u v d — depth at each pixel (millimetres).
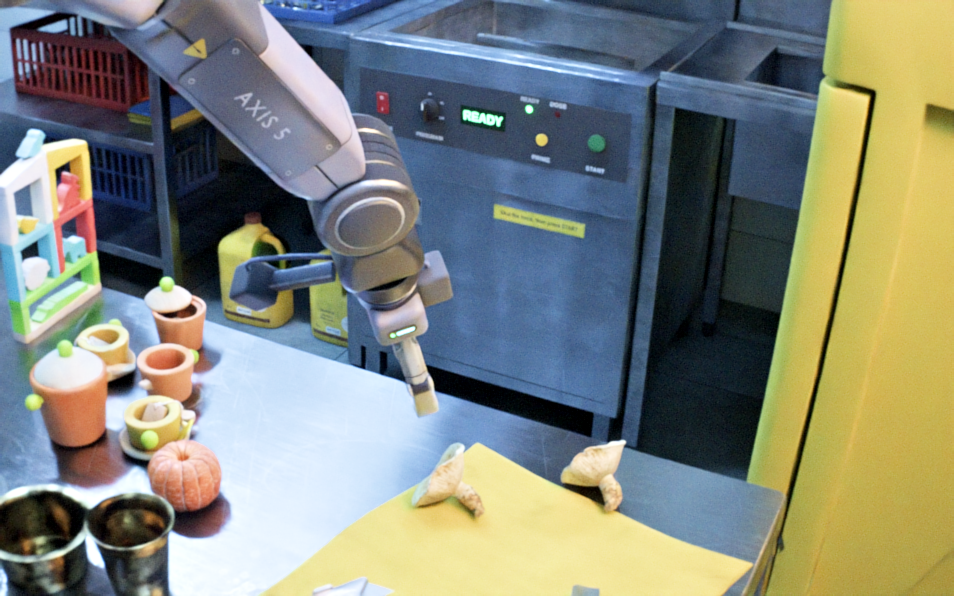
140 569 781
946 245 1023
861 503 1177
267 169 565
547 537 909
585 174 2193
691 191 2554
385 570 867
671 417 2636
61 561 807
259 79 516
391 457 1006
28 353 1140
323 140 559
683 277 2672
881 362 1105
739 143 2147
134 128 2868
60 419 971
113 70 3329
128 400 1070
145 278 3200
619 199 2181
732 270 2923
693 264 2743
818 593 1250
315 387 1107
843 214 1054
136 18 453
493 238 2356
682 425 2606
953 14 923
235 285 695
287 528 910
